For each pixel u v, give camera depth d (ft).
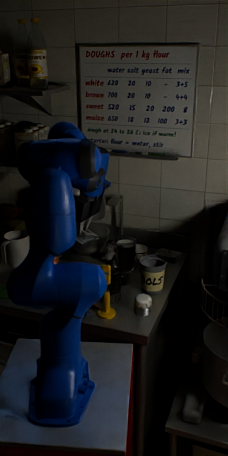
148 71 6.236
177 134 6.406
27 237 6.514
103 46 6.333
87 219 5.926
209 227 6.792
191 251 7.037
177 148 6.478
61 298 3.769
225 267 5.010
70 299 3.779
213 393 5.744
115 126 6.689
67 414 3.911
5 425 3.892
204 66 6.010
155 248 7.160
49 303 3.799
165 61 6.110
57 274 3.769
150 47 6.113
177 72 6.106
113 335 5.240
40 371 4.060
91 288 3.775
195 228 6.877
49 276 3.740
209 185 6.562
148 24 6.069
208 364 5.716
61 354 3.978
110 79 6.463
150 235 7.108
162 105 6.335
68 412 3.908
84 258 6.835
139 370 5.342
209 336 6.155
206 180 6.551
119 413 4.001
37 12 6.545
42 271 3.701
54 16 6.479
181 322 7.566
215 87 6.055
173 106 6.286
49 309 5.597
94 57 6.431
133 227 7.210
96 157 3.803
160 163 6.705
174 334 7.503
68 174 3.817
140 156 6.585
